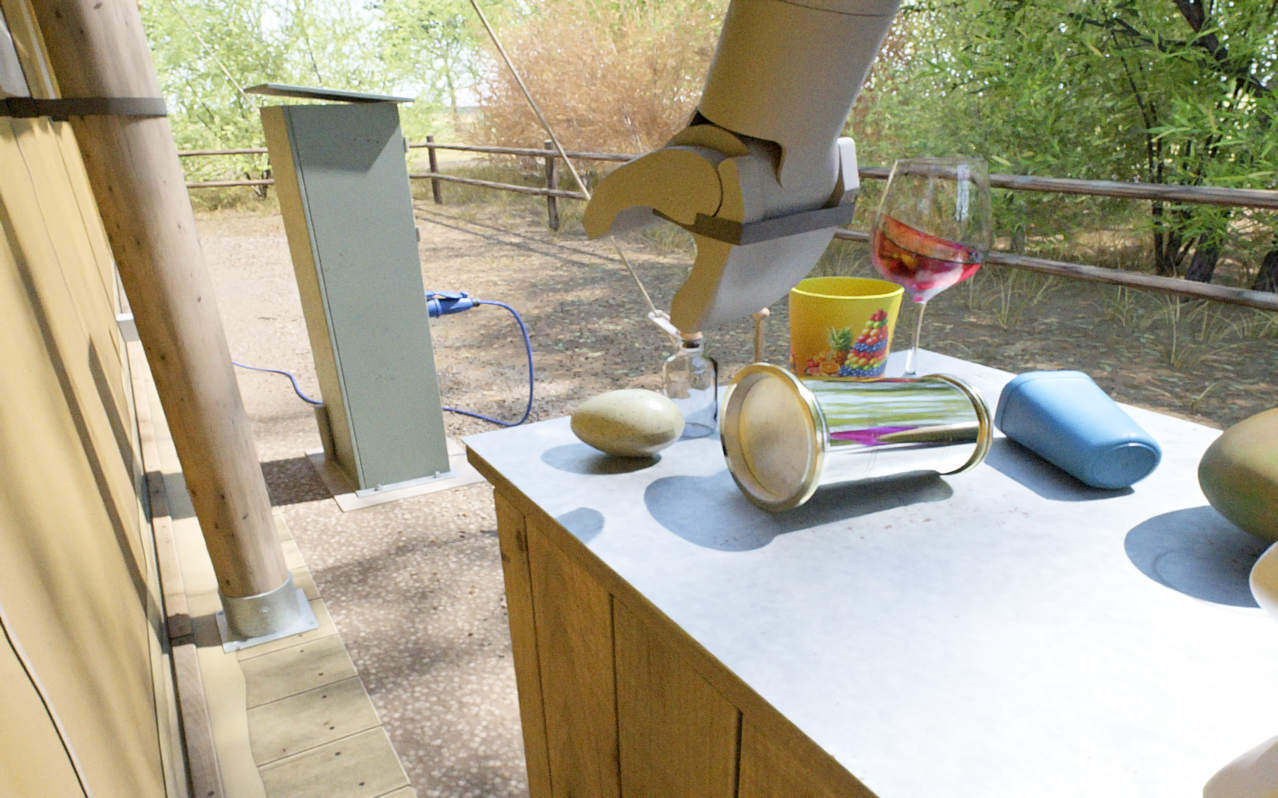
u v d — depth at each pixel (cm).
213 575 164.8
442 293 196.2
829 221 40.9
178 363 120.9
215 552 137.1
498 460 58.2
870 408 47.4
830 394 47.2
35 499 76.8
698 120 39.8
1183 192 250.7
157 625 142.6
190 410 124.4
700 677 39.2
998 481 53.5
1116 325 339.6
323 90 159.7
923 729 32.3
